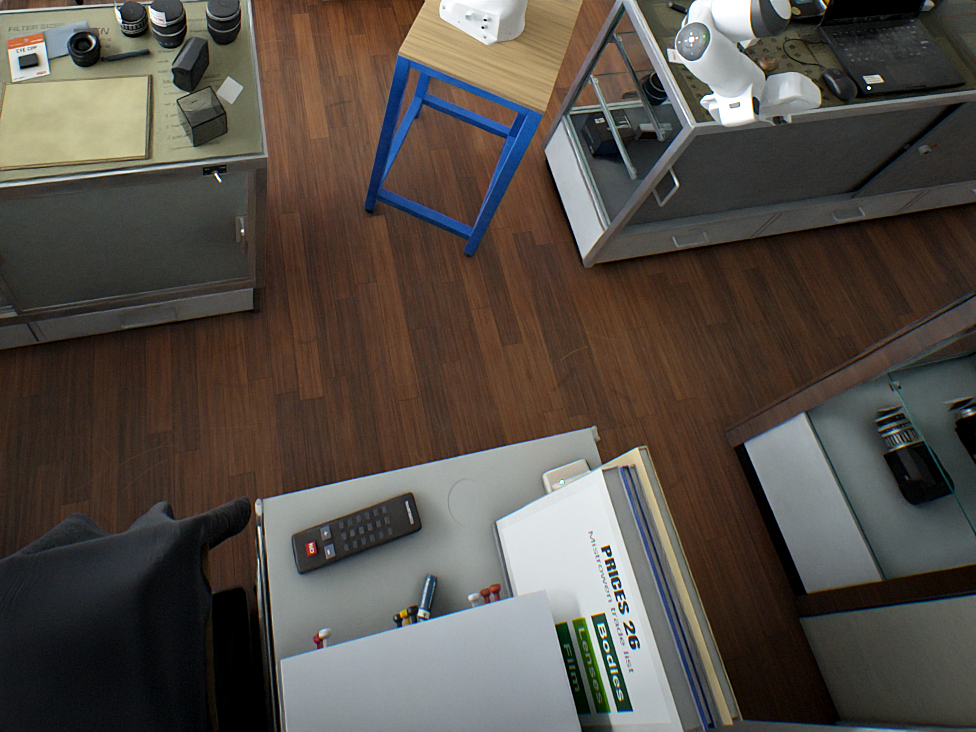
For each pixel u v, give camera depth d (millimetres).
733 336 2540
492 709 835
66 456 2069
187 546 1051
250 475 2102
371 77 2978
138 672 923
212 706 1117
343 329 2377
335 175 2697
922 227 2910
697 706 770
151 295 2116
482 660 860
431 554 1076
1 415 2107
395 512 1084
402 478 1128
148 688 916
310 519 1081
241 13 1920
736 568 2129
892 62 2113
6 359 2193
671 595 821
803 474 2038
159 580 998
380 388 2287
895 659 1773
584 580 906
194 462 2102
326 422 2210
